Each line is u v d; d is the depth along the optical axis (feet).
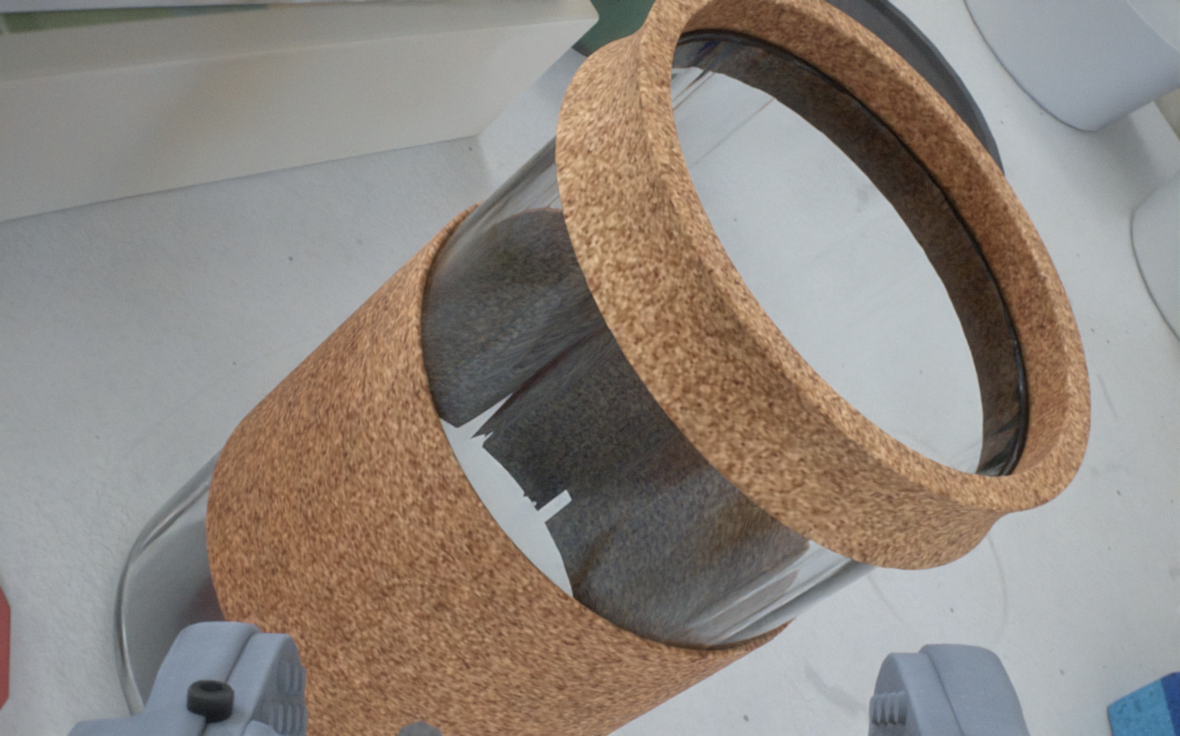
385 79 1.237
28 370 1.054
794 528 0.698
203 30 1.059
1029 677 1.598
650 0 1.550
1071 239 2.150
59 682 0.961
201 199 1.223
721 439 0.682
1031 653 1.620
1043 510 1.767
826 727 1.374
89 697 0.969
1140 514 1.905
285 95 1.166
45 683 0.955
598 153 0.706
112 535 1.035
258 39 1.088
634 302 0.683
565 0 1.344
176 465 1.093
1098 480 1.879
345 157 1.335
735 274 0.664
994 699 0.493
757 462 0.684
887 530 0.709
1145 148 2.493
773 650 1.380
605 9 1.566
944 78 2.119
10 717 0.930
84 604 0.998
